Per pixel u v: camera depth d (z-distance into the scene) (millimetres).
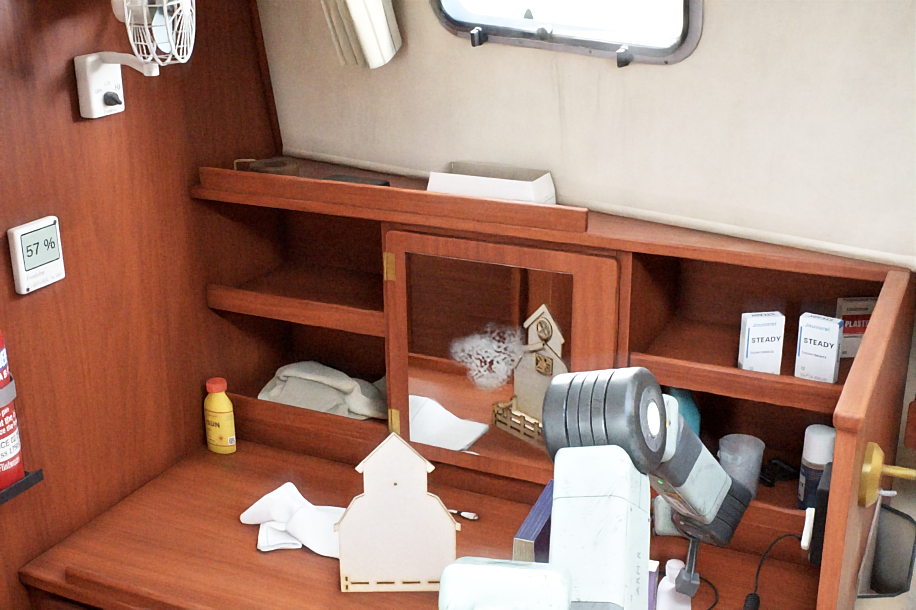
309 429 2038
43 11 1613
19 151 1608
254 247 2161
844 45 1420
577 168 1766
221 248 2067
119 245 1822
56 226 1668
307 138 2124
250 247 2149
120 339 1855
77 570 1664
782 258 1555
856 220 1517
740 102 1544
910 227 1475
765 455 1925
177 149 1919
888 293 1410
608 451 1050
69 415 1772
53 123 1659
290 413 2045
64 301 1729
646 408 1070
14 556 1705
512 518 1839
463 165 1846
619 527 1021
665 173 1671
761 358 1692
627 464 1045
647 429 1065
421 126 1930
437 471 1943
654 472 1210
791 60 1472
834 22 1415
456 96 1852
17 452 1551
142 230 1867
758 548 1727
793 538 1697
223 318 2102
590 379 1085
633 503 1044
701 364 1678
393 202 1797
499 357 1791
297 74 2061
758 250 1582
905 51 1377
